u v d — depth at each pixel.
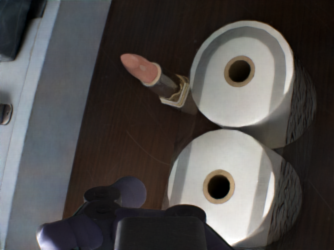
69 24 0.485
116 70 0.363
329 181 0.261
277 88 0.231
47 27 0.468
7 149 0.453
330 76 0.277
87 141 0.360
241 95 0.240
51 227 0.117
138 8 0.369
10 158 0.447
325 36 0.284
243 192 0.226
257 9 0.314
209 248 0.108
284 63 0.232
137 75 0.268
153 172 0.323
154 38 0.353
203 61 0.256
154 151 0.327
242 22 0.251
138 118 0.341
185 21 0.342
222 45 0.253
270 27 0.241
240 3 0.323
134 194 0.154
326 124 0.271
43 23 0.473
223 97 0.245
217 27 0.327
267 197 0.220
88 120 0.365
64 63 0.484
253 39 0.245
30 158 0.451
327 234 0.254
